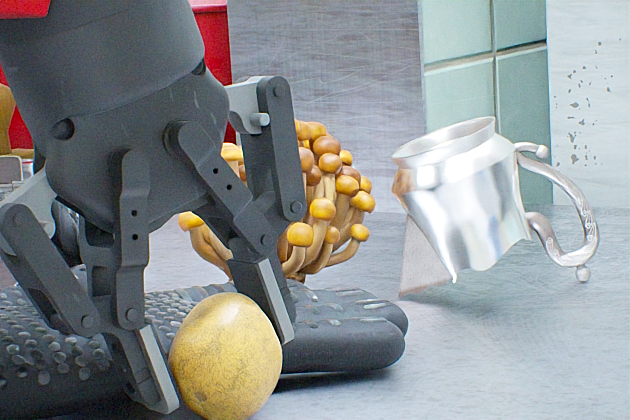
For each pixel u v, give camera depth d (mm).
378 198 1135
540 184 1254
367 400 700
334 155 887
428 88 1113
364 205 925
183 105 657
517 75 1216
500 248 857
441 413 675
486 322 818
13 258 635
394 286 908
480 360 750
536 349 763
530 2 1228
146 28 615
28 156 1427
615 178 1129
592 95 1128
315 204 874
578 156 1141
